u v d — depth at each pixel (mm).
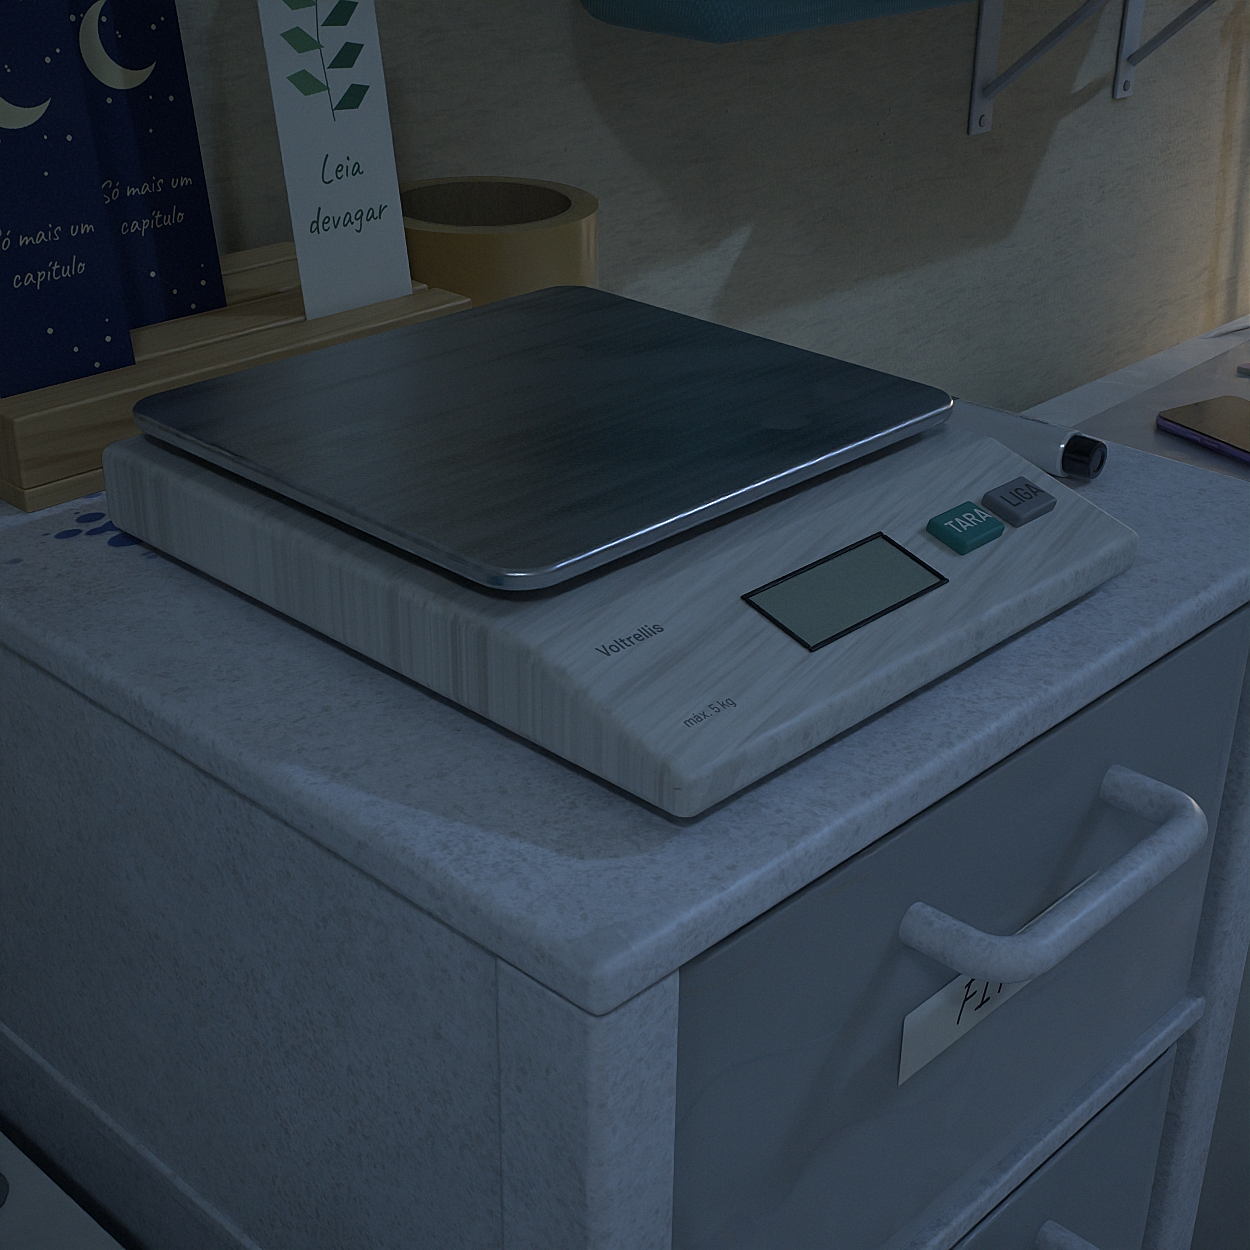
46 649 515
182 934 528
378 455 514
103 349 619
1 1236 583
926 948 482
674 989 409
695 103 962
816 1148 591
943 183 1149
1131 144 1301
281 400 553
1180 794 539
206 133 756
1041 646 516
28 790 572
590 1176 413
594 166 924
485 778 449
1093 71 1234
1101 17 1220
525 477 501
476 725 472
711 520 506
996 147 1179
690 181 979
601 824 431
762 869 417
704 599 469
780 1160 596
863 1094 625
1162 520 597
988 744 475
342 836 435
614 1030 397
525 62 869
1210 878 657
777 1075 633
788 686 449
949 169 1149
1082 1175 773
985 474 549
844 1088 627
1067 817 718
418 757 457
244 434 527
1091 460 616
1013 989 551
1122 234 1332
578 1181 416
